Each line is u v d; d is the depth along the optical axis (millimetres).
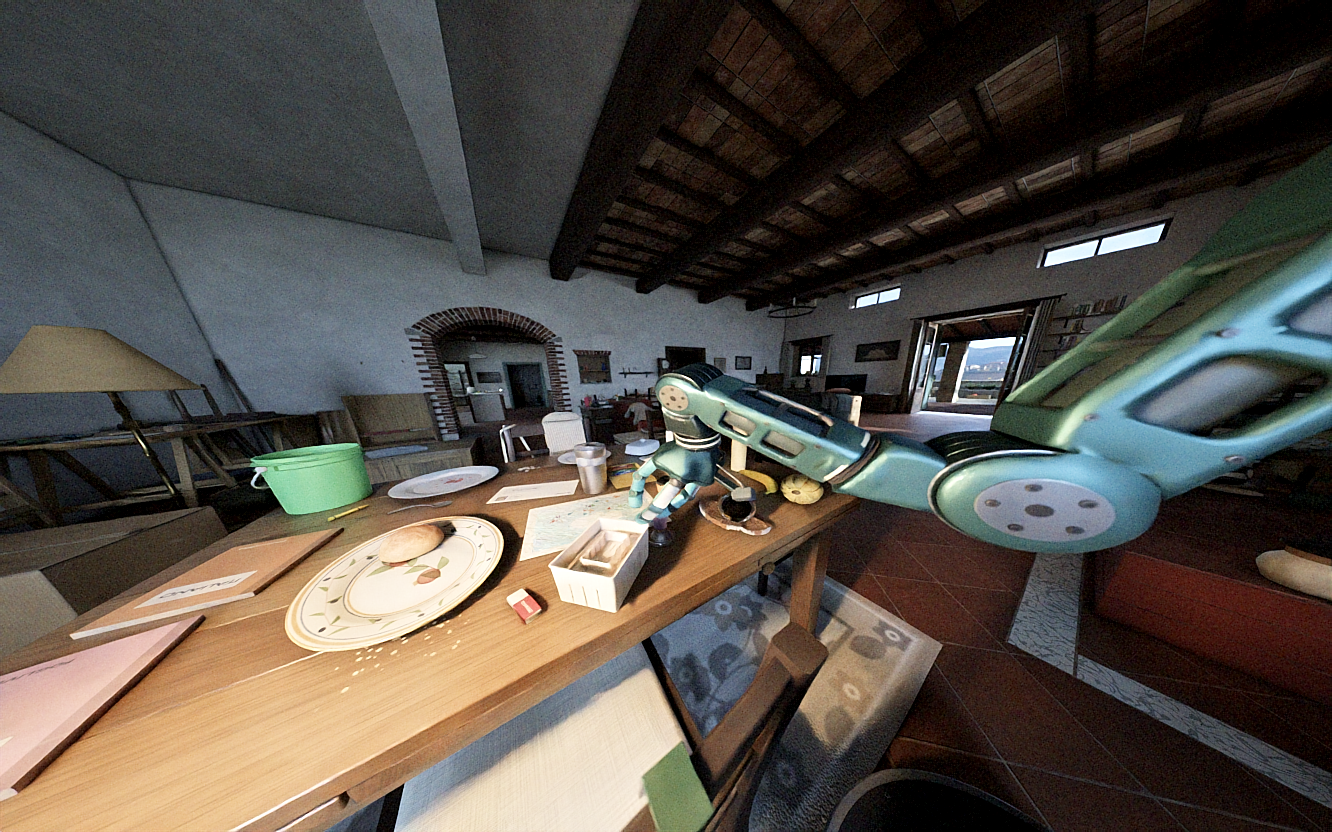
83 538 928
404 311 3728
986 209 3416
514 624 343
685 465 313
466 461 2128
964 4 1504
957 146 2449
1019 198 3155
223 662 305
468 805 332
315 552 507
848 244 3670
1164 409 134
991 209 3426
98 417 2069
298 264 3178
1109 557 1026
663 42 1416
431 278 3804
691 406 266
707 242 3517
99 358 1307
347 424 3609
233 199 2870
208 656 313
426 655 307
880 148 2450
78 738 241
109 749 233
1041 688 738
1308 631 685
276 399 3296
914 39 1655
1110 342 160
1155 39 1689
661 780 132
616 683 462
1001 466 159
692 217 3418
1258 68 1621
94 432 2033
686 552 477
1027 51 1501
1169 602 833
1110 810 531
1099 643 854
